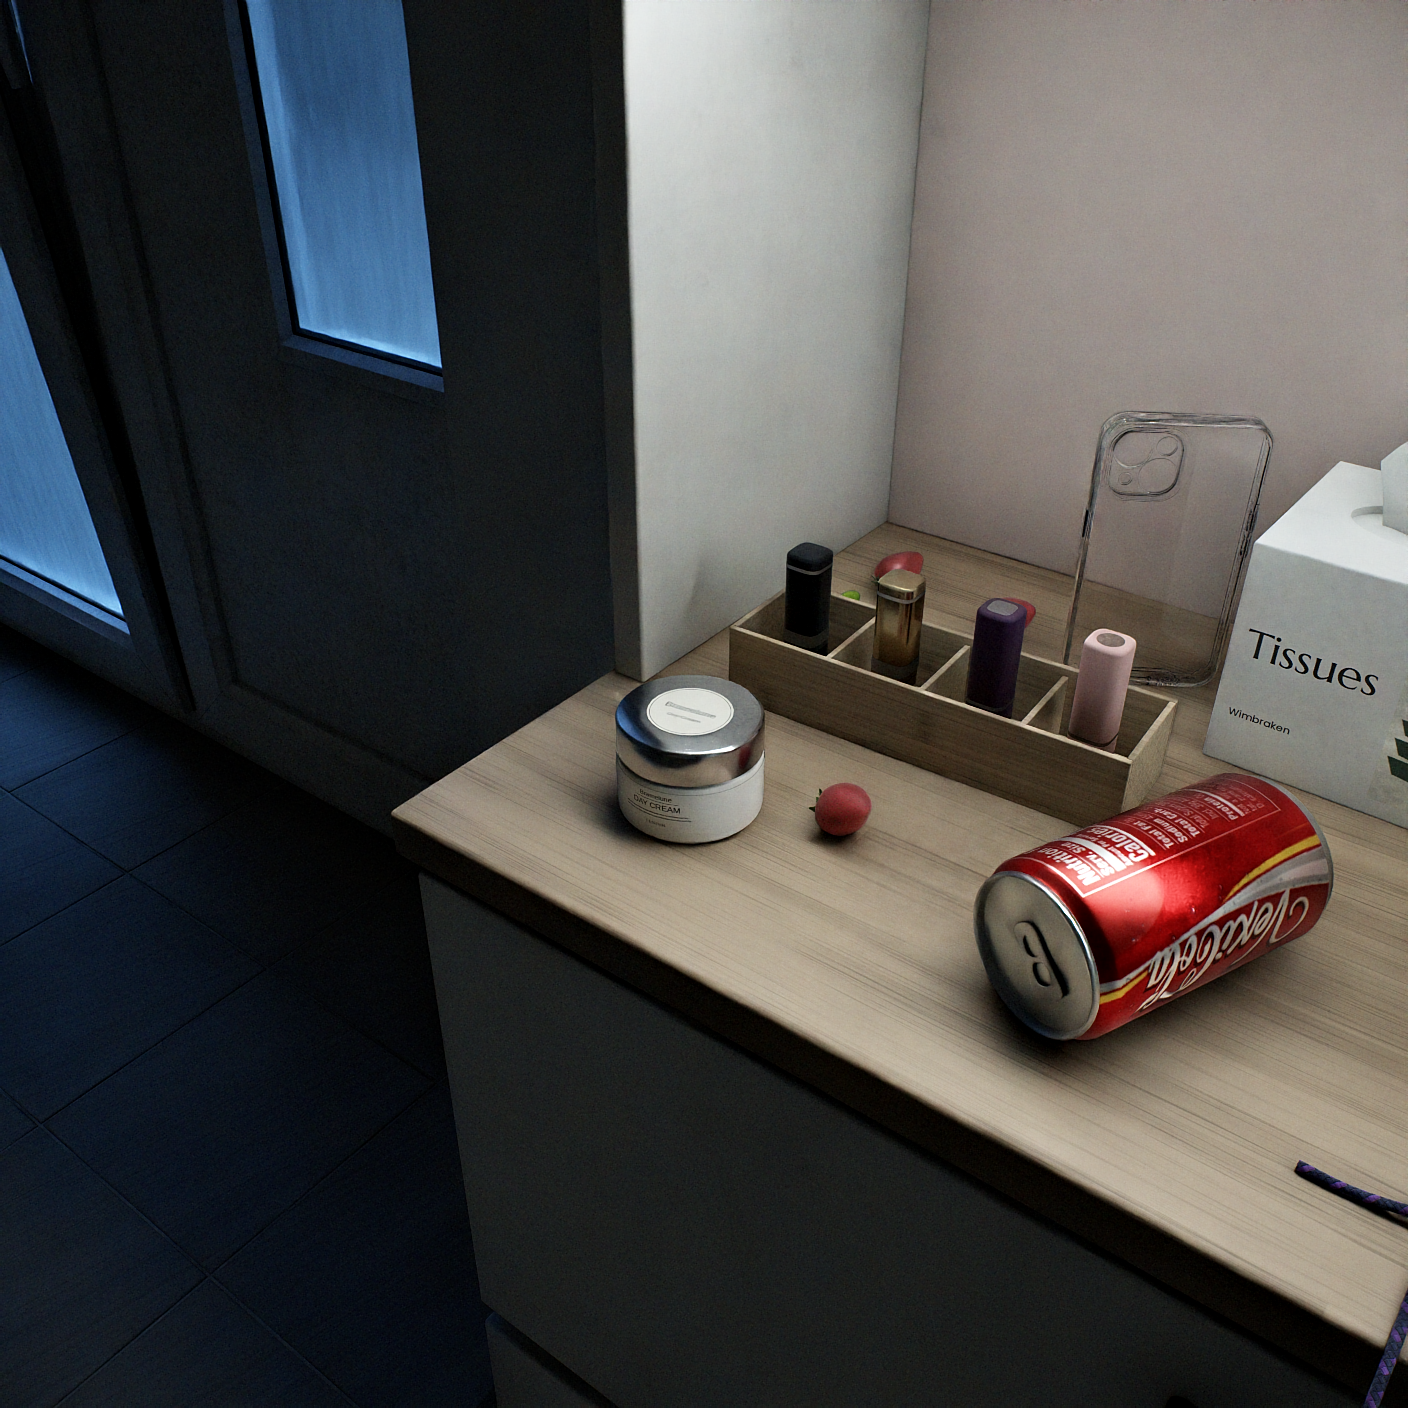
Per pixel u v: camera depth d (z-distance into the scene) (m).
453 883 0.580
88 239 1.616
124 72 1.466
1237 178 0.629
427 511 1.479
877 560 0.794
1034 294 0.714
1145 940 0.440
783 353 0.679
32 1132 1.427
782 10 0.588
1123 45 0.633
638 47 0.523
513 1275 0.728
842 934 0.520
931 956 0.510
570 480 1.025
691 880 0.547
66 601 2.126
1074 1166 0.428
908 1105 0.457
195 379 1.647
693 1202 0.576
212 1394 1.185
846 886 0.544
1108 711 0.568
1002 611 0.582
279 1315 1.249
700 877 0.549
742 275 0.629
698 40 0.550
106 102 1.503
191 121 1.432
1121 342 0.696
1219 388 0.676
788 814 0.585
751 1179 0.540
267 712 1.875
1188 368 0.681
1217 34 0.607
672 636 0.683
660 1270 0.622
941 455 0.792
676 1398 0.671
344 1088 1.477
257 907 1.730
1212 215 0.642
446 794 0.597
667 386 0.610
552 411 1.004
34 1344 1.224
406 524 1.513
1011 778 0.587
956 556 0.798
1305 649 0.570
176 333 1.628
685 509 0.655
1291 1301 0.390
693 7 0.541
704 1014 0.508
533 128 0.897
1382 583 0.538
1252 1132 0.440
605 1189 0.620
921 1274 0.497
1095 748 0.557
